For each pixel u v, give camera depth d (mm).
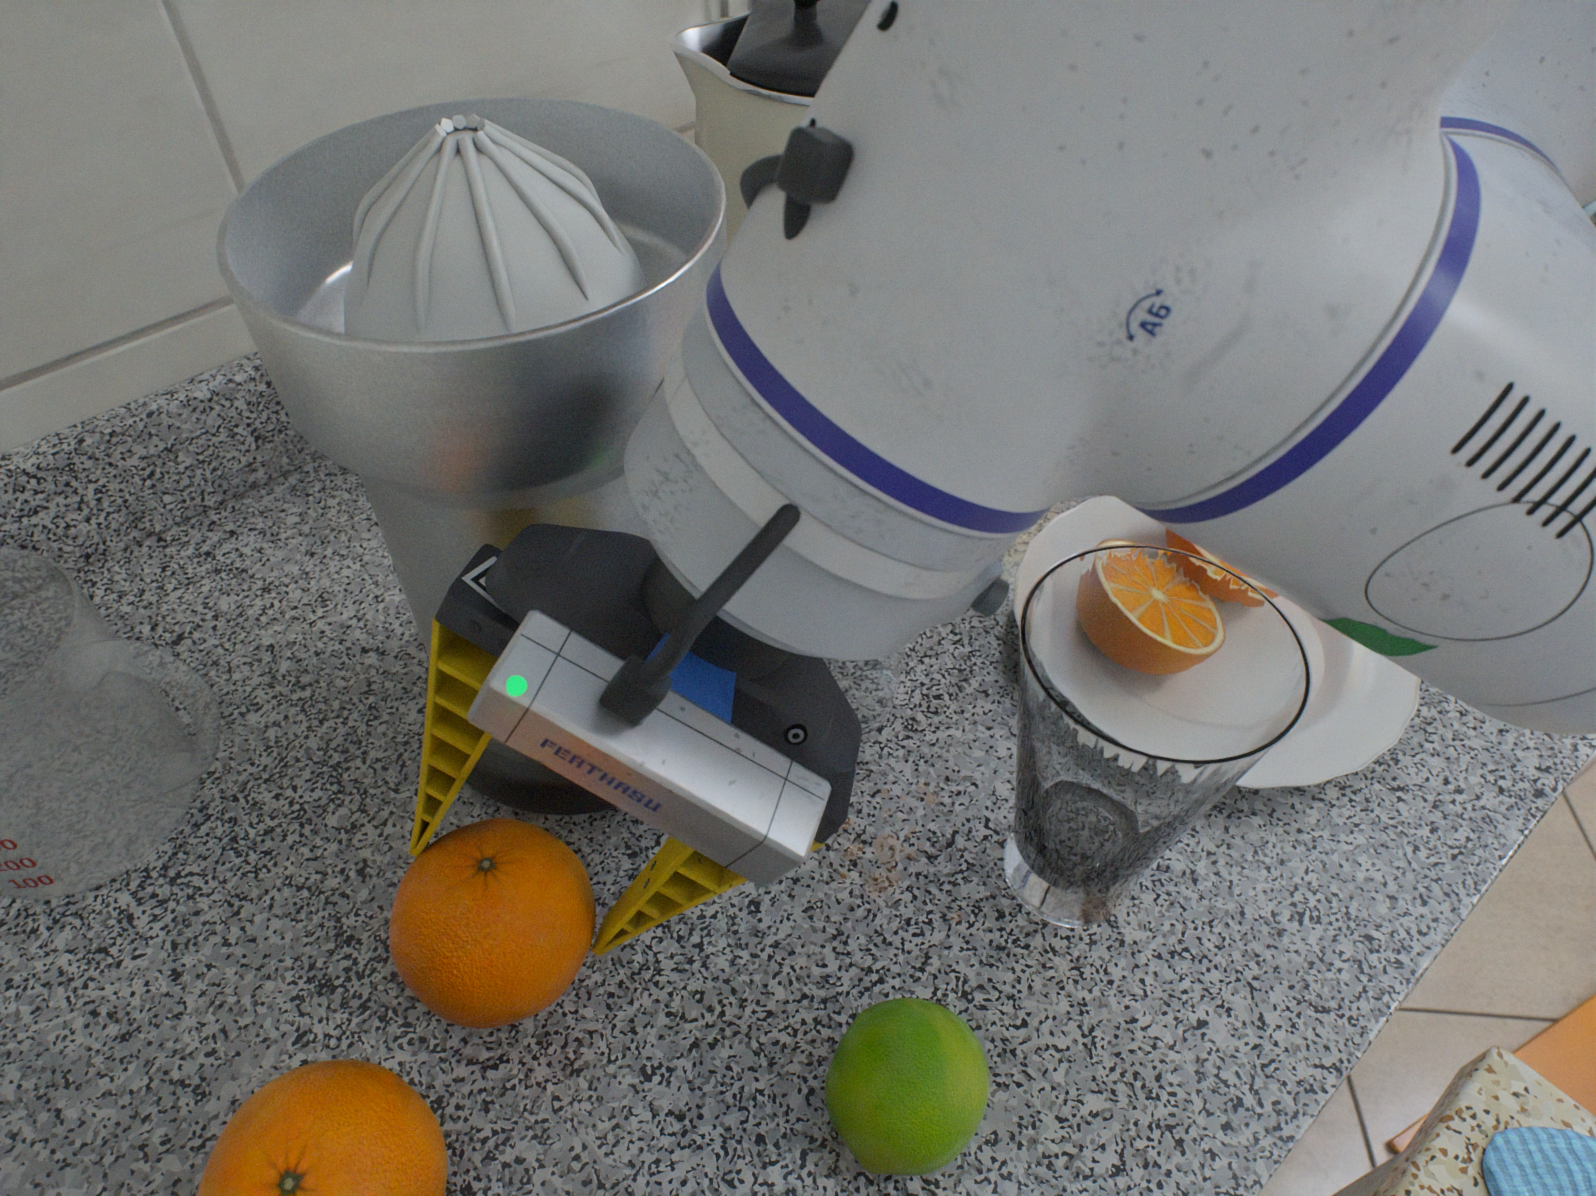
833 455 222
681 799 260
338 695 512
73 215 487
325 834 462
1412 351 203
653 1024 409
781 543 240
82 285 506
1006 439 217
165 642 533
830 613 251
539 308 311
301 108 527
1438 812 473
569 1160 377
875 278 204
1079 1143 382
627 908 384
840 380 214
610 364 295
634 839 462
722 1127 384
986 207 190
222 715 504
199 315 551
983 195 189
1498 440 212
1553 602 233
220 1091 391
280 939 430
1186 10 167
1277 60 170
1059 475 233
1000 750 493
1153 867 454
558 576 299
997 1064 400
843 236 206
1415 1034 1299
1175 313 197
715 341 234
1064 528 563
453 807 471
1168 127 177
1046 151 183
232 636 536
